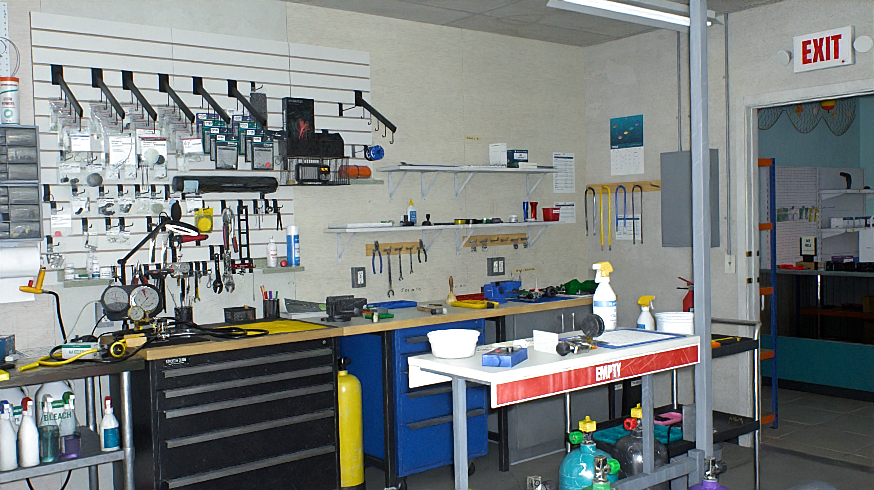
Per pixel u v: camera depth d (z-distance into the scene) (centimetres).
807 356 638.1
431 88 507.1
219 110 393.8
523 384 203.3
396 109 491.3
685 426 280.5
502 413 464.3
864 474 445.5
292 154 434.8
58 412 356.7
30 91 368.9
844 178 817.4
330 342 395.1
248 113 431.2
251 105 409.2
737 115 497.6
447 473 466.1
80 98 380.1
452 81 517.2
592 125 587.4
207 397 357.7
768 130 741.2
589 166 591.2
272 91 439.5
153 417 343.4
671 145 536.4
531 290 550.5
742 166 496.5
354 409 416.7
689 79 523.8
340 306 408.7
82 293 383.6
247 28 432.3
